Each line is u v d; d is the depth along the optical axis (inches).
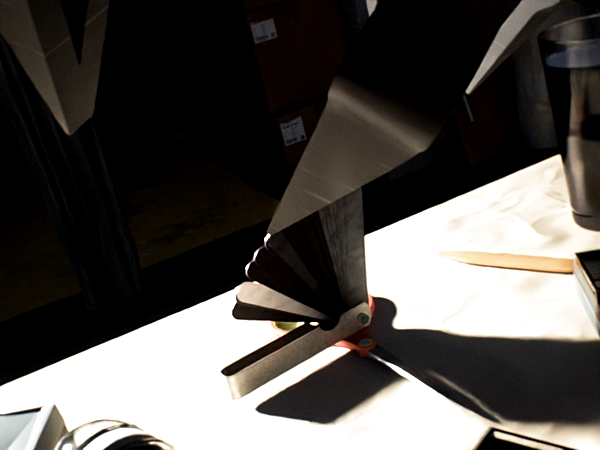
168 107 198.09
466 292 20.89
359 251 19.28
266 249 17.96
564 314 18.73
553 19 114.61
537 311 19.14
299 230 18.22
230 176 155.05
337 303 19.38
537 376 16.67
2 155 237.14
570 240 22.32
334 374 18.61
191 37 149.40
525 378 16.71
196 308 23.96
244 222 127.34
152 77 270.98
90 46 7.11
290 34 119.07
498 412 15.85
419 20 4.61
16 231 154.55
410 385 17.45
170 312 101.31
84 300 111.02
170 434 17.87
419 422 16.14
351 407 17.19
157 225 136.74
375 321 20.57
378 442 15.84
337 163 5.85
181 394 19.41
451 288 21.30
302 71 121.60
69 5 6.85
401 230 25.95
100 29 7.15
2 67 95.14
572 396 15.77
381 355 18.51
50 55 6.56
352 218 18.92
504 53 15.18
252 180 142.58
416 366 18.11
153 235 132.14
